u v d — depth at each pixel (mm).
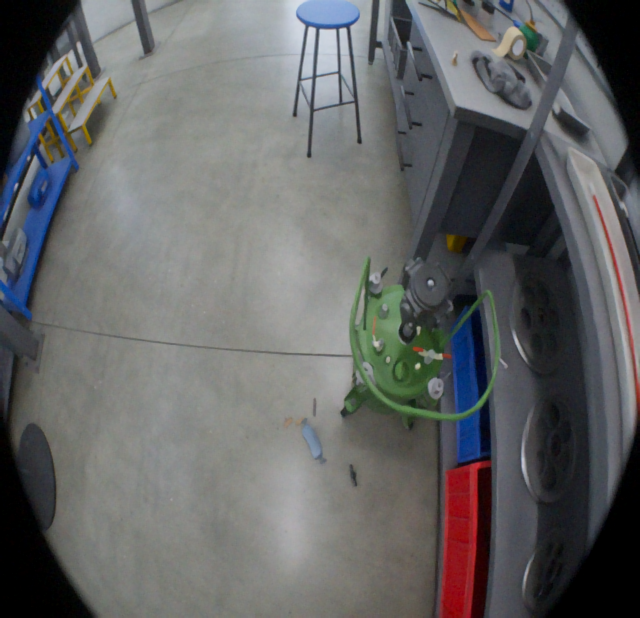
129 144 1710
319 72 1893
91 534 891
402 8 1728
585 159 409
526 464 591
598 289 341
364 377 555
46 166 1574
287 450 1102
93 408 1111
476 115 517
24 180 1765
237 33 2172
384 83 1861
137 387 1162
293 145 1626
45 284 1340
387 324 862
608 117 474
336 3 1174
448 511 891
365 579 925
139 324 1264
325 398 1172
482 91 539
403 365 813
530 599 437
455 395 1037
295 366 1214
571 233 386
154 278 1346
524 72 614
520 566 501
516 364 693
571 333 718
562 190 410
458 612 640
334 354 1231
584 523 501
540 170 677
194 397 1161
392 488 1049
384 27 2042
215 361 1215
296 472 1074
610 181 399
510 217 846
